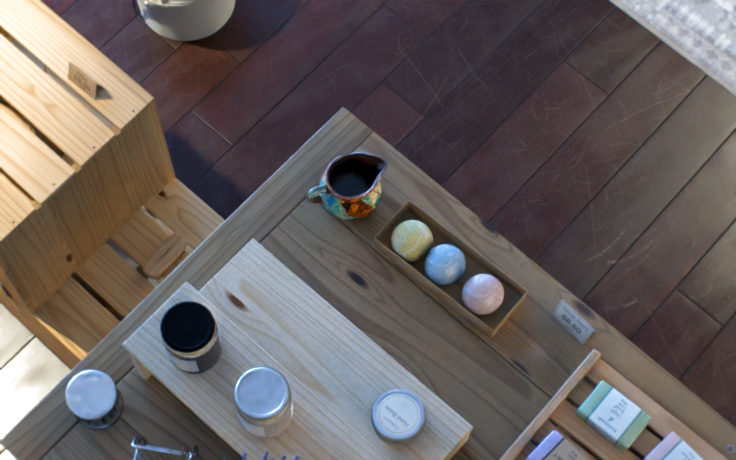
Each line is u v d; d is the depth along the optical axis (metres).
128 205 2.505
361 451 1.797
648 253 2.948
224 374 1.830
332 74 3.087
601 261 2.940
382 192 2.078
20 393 2.818
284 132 3.035
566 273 2.929
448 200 2.075
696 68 3.108
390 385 1.901
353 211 2.008
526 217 2.973
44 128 2.266
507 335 2.002
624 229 2.967
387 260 2.041
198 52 3.102
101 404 1.875
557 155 3.026
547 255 2.943
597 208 2.983
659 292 2.917
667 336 2.883
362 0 3.156
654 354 2.869
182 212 2.567
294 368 1.907
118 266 2.528
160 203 2.573
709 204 2.990
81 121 2.272
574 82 3.090
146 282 2.518
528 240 2.954
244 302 1.940
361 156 2.005
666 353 2.870
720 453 1.944
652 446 1.925
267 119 3.046
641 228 2.968
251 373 1.727
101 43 3.107
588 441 1.926
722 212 2.984
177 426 1.947
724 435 1.953
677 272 2.934
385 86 3.079
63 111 2.278
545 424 1.934
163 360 1.836
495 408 1.963
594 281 2.924
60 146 2.255
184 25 3.037
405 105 3.063
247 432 1.803
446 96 3.072
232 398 1.819
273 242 2.047
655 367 1.988
